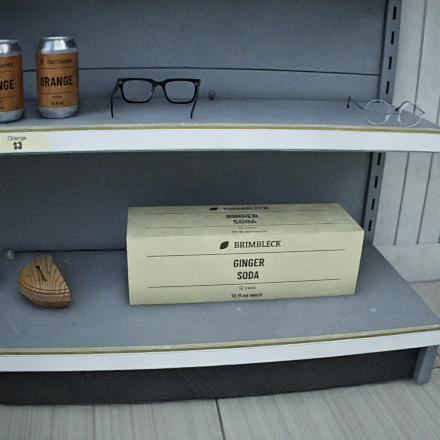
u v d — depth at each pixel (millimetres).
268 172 1065
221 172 1050
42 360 747
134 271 861
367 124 825
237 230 880
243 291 907
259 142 770
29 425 784
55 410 823
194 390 850
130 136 738
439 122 1137
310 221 929
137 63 945
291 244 886
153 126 743
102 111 839
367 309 898
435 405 862
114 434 784
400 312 890
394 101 1103
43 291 835
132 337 798
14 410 812
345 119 852
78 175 1007
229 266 884
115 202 1040
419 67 1083
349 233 895
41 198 1012
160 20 921
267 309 890
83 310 860
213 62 965
